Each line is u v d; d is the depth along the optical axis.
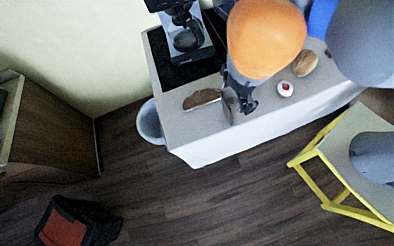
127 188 1.465
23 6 0.692
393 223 0.629
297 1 0.280
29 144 0.865
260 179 1.320
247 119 0.740
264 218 1.204
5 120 0.807
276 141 1.402
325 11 0.245
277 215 1.193
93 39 0.975
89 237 0.938
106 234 1.121
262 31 0.230
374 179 0.662
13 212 1.555
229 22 0.282
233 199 1.302
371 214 0.730
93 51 1.050
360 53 0.207
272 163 1.347
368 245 1.026
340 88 0.767
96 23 0.893
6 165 0.767
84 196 1.494
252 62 0.289
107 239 1.149
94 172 1.383
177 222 1.301
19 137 0.823
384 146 0.591
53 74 1.065
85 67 1.134
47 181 1.196
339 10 0.228
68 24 0.826
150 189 1.433
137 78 1.420
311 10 0.259
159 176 1.462
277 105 0.738
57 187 1.389
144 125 1.359
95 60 1.118
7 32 0.758
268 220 1.193
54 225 0.947
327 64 0.763
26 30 0.772
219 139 0.819
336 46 0.246
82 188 1.527
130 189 1.458
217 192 1.342
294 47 0.235
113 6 0.845
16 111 0.847
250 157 1.396
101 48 1.056
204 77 0.846
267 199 1.254
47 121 1.052
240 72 0.350
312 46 0.814
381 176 0.634
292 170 1.295
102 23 0.908
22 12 0.708
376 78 0.212
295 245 1.088
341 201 1.026
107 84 1.360
